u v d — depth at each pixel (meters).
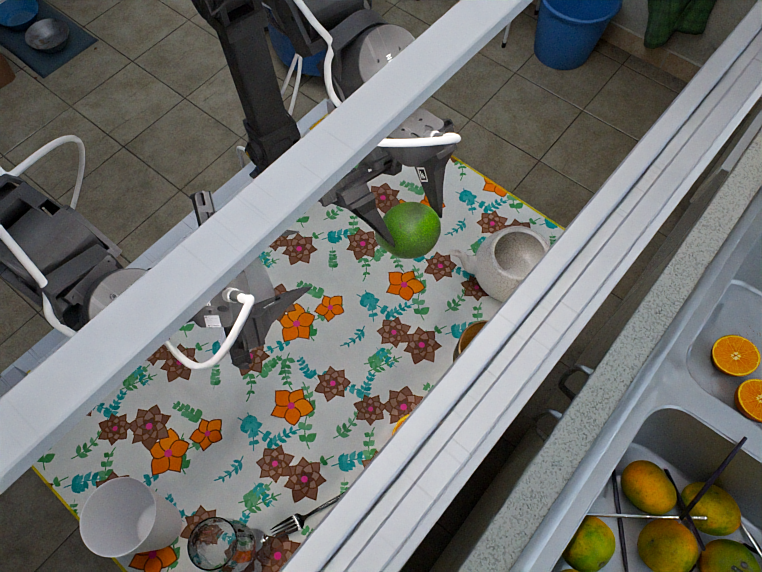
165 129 2.211
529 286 0.368
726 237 0.959
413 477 0.327
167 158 2.152
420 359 0.933
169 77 2.324
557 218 2.035
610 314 1.878
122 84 2.309
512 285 0.914
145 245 1.993
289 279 0.996
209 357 0.936
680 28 2.092
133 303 0.346
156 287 0.351
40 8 2.487
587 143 2.176
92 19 2.466
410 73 0.425
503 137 2.190
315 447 0.874
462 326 0.958
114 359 0.331
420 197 1.067
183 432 0.884
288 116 0.929
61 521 1.615
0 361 1.816
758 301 1.084
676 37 2.215
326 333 0.953
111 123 2.224
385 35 0.500
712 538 0.911
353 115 0.408
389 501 0.322
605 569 0.892
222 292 0.461
